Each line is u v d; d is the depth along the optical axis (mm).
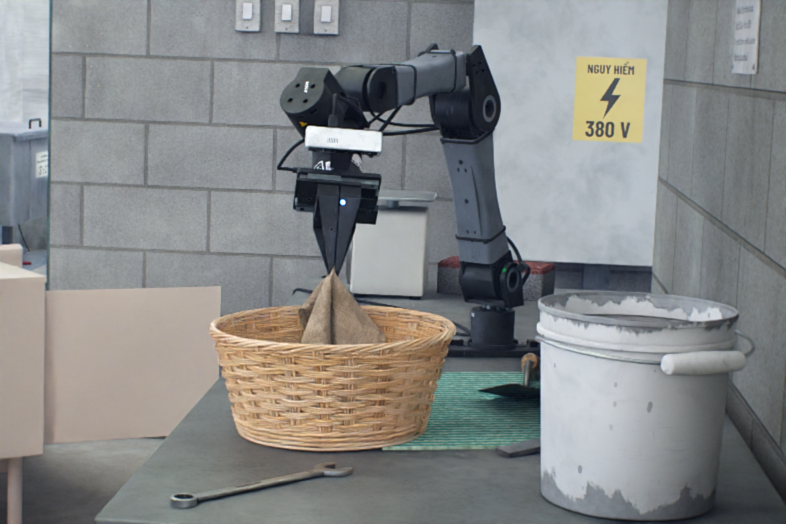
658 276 3313
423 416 1856
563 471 1593
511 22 4727
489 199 2333
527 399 2093
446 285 3032
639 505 1561
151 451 5054
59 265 5169
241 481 1659
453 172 2330
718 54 2551
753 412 2064
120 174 5120
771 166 2012
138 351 4216
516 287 2401
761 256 2056
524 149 4769
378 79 2071
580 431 1571
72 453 4993
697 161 2756
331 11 4985
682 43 3067
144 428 4250
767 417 1960
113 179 5123
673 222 3081
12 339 4038
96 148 5115
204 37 5050
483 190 2323
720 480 1736
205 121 5082
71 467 4828
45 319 4103
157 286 5156
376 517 1548
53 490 4572
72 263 5165
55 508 4396
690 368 1513
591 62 4725
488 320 2402
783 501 1831
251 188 5099
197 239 5130
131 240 5144
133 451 5046
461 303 2922
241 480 1663
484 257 2362
